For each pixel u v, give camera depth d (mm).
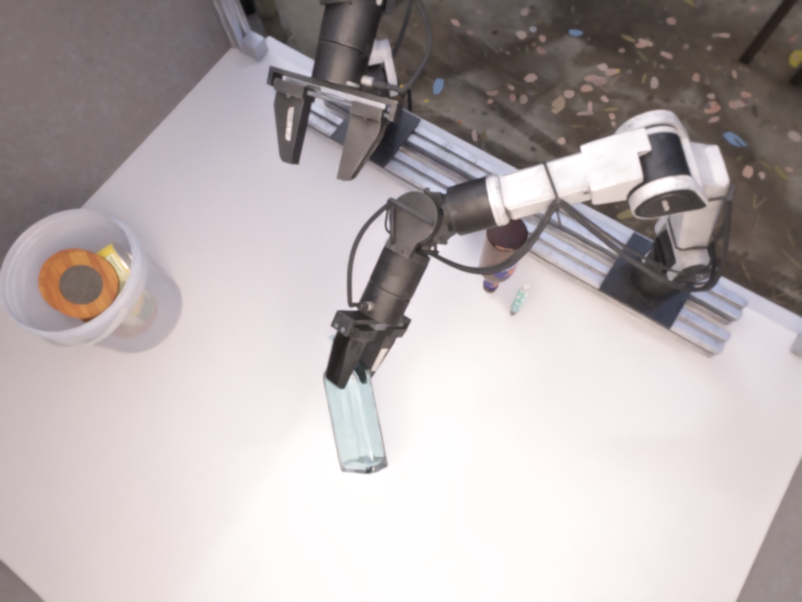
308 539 845
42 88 880
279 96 582
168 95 1101
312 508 860
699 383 885
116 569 850
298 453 888
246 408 918
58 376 958
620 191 541
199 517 866
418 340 938
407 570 823
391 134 1018
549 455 863
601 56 2192
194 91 1143
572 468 855
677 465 847
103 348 969
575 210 544
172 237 1034
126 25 944
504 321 939
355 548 837
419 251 628
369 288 624
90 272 796
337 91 567
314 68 559
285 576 831
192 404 926
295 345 949
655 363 900
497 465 863
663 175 519
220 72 1155
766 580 753
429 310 954
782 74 2108
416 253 611
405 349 934
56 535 872
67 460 909
